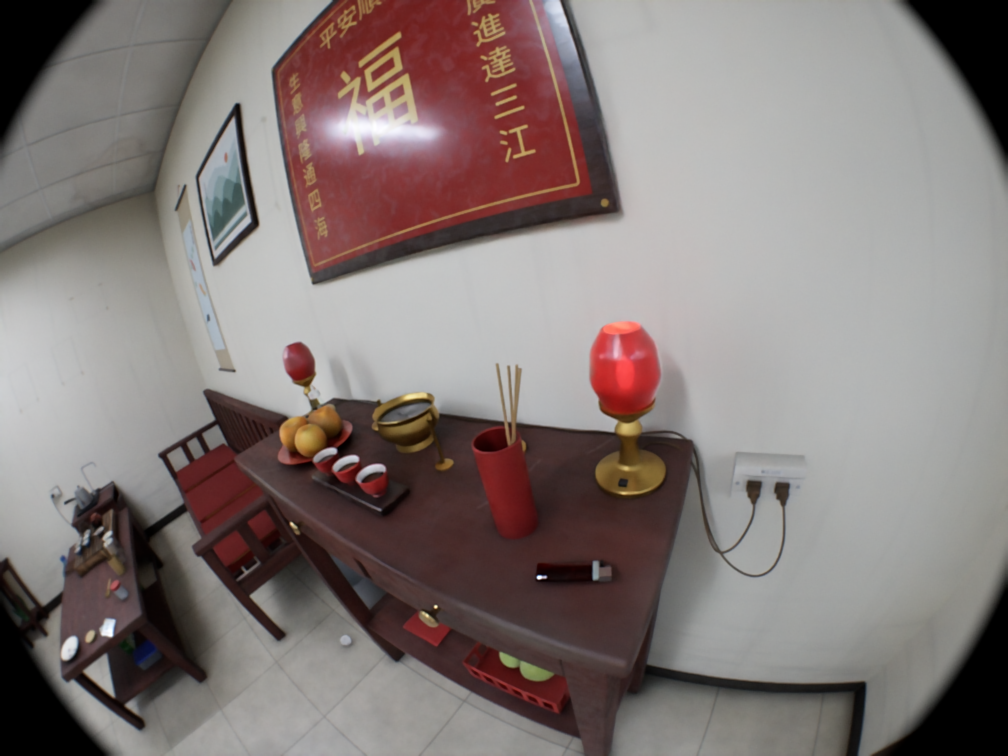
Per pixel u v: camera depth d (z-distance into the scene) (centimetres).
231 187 99.5
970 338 20.3
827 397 38.4
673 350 49.6
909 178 20.5
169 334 220.0
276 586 151.3
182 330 230.1
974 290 18.0
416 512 49.2
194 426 240.3
